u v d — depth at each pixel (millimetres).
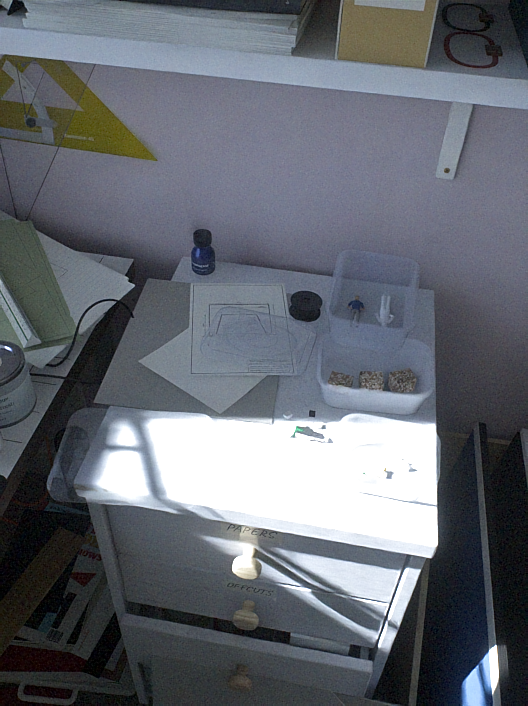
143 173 1028
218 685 1005
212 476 759
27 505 1563
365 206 999
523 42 667
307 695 981
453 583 1137
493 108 870
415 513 733
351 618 877
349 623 887
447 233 1005
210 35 633
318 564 799
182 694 1034
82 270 997
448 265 1043
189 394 851
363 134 924
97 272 998
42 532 1385
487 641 927
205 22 630
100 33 650
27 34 659
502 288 1054
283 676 966
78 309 934
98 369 1168
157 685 1033
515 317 1087
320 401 853
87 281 980
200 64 649
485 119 881
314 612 884
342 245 1053
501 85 613
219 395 848
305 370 895
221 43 635
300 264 1092
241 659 951
